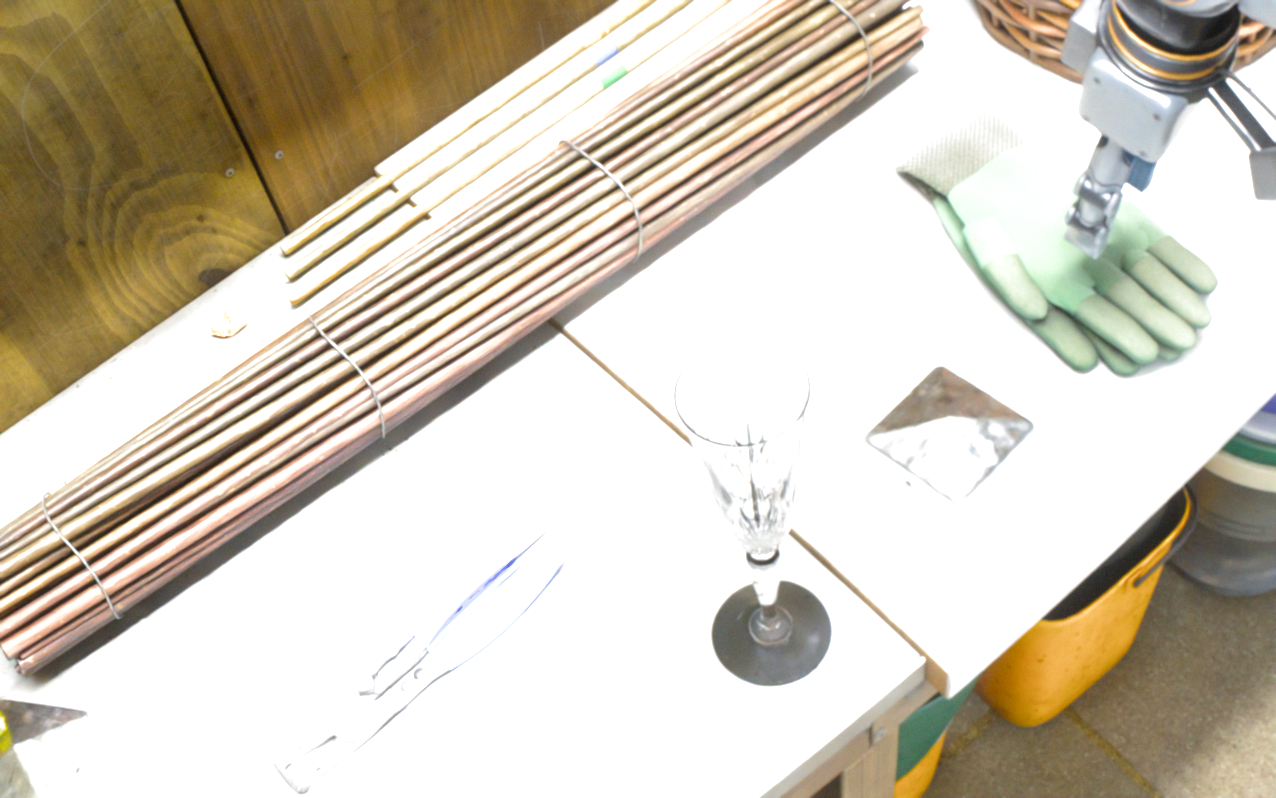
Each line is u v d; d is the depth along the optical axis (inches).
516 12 42.59
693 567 30.84
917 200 33.98
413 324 34.44
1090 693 57.88
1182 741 54.45
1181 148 31.15
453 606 32.25
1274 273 27.94
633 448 33.52
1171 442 26.94
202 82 39.52
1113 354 28.39
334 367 34.53
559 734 29.76
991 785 57.72
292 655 34.02
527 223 34.65
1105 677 57.96
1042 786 56.54
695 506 31.78
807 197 35.64
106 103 38.65
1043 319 29.70
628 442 33.69
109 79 38.26
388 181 42.67
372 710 31.82
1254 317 27.59
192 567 37.05
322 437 35.27
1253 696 53.90
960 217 32.04
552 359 36.30
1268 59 31.40
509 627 31.96
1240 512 51.28
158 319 43.69
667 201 34.73
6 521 41.03
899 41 34.70
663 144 34.41
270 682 33.79
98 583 34.60
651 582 31.07
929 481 28.34
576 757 29.26
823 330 32.89
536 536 32.40
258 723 33.20
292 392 34.56
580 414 34.83
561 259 35.03
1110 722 56.63
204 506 34.63
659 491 32.46
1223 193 29.82
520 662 31.27
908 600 27.78
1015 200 31.30
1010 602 26.68
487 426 35.85
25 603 35.97
